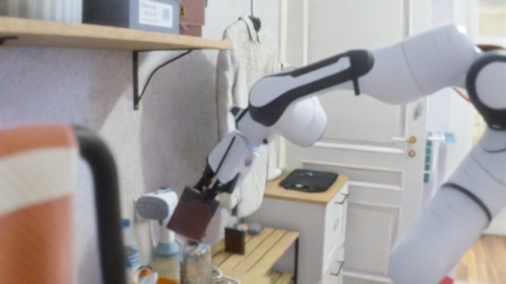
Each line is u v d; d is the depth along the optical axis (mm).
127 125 1288
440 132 3576
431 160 3844
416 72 687
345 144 2480
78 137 303
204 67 1698
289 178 2204
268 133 920
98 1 856
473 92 601
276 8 2384
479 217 665
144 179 1385
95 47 1060
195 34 1231
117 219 349
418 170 2311
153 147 1421
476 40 3569
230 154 943
